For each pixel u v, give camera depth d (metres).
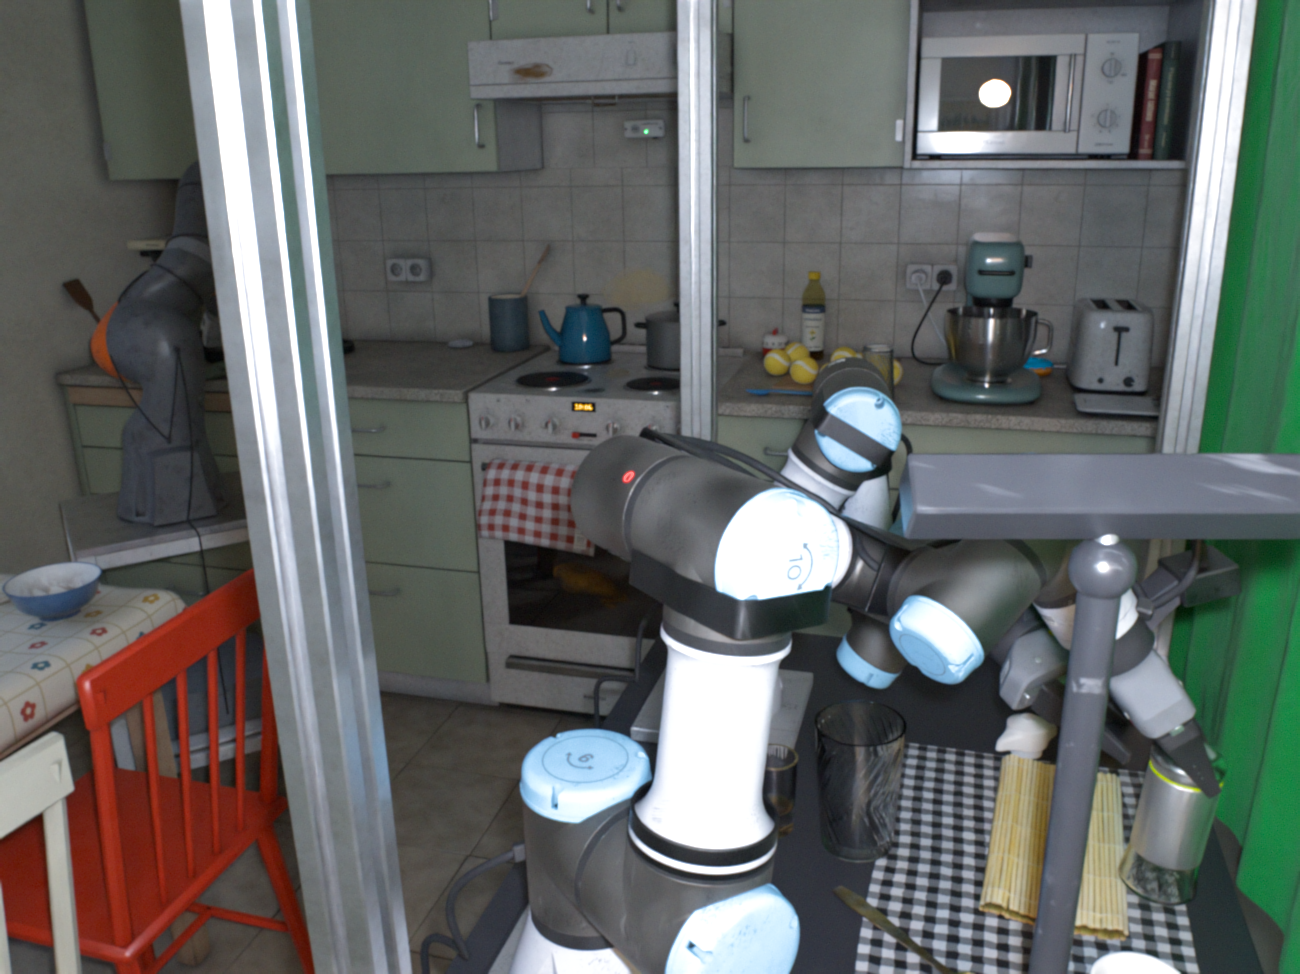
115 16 2.830
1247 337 1.068
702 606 0.571
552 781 0.708
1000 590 0.700
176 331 2.175
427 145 2.708
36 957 2.008
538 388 2.601
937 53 2.300
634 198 2.935
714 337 1.321
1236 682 0.977
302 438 0.493
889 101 2.389
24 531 2.823
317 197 0.487
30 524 2.842
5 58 2.650
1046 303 2.733
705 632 0.578
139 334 2.148
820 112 2.435
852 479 0.972
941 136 2.349
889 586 0.739
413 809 2.469
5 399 2.735
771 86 2.446
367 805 0.583
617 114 2.878
